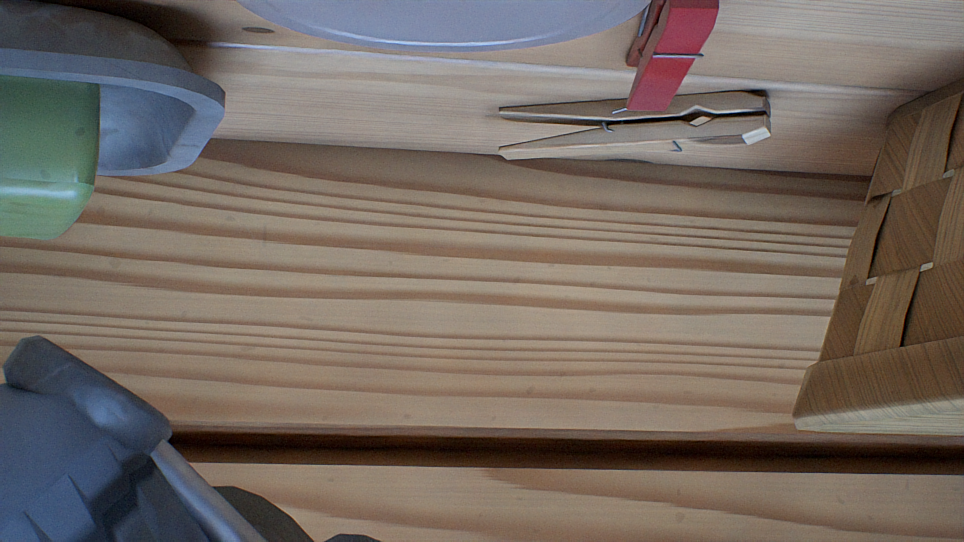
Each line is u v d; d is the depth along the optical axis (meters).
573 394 0.494
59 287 0.466
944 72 0.400
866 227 0.433
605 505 0.491
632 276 0.503
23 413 0.064
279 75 0.408
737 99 0.417
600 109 0.428
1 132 0.351
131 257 0.471
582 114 0.429
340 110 0.443
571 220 0.501
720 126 0.417
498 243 0.495
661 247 0.506
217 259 0.476
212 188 0.479
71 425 0.064
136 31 0.351
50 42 0.339
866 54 0.385
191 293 0.473
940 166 0.403
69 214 0.368
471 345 0.489
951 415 0.464
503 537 0.483
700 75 0.409
